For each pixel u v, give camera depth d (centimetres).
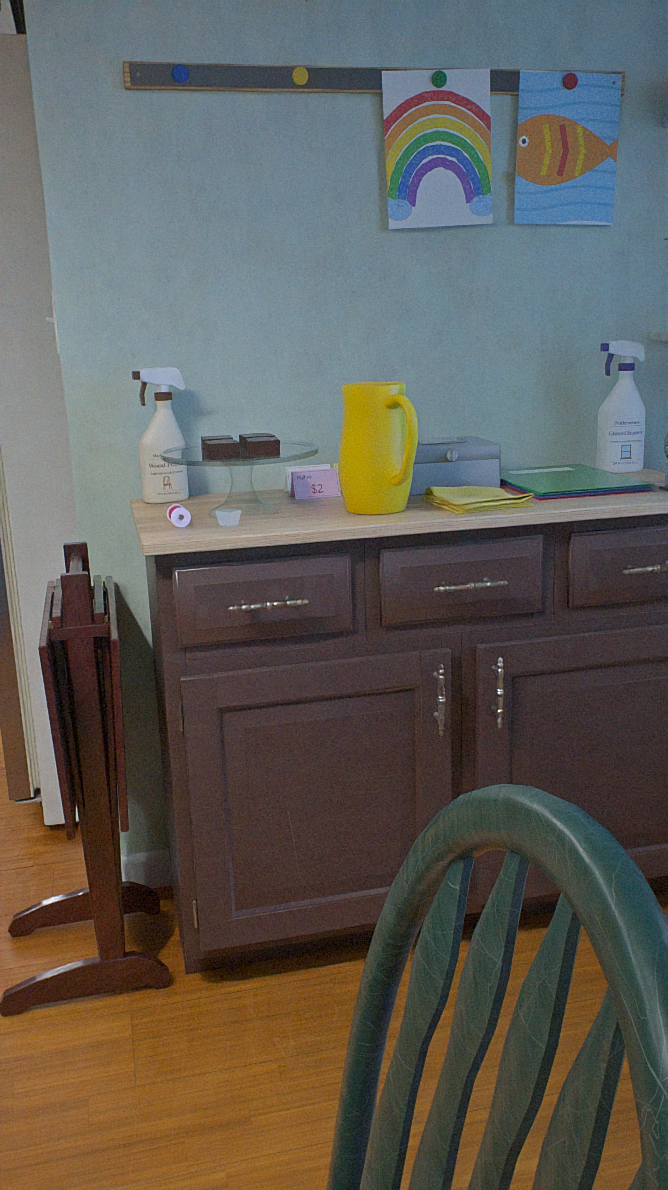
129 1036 177.6
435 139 198.2
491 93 198.7
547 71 200.0
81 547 191.1
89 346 194.1
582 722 189.3
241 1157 151.4
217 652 171.5
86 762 175.5
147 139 187.6
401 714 180.5
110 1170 150.0
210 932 181.9
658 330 220.2
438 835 55.1
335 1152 65.3
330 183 197.0
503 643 182.0
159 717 207.2
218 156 191.1
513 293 210.7
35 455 225.5
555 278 212.0
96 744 175.2
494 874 192.9
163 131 187.9
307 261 199.6
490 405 215.5
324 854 183.6
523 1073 42.5
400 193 199.1
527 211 205.8
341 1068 168.4
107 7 181.0
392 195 198.9
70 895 208.4
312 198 196.9
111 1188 147.0
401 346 208.0
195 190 191.7
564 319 214.6
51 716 163.4
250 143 191.9
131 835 220.7
